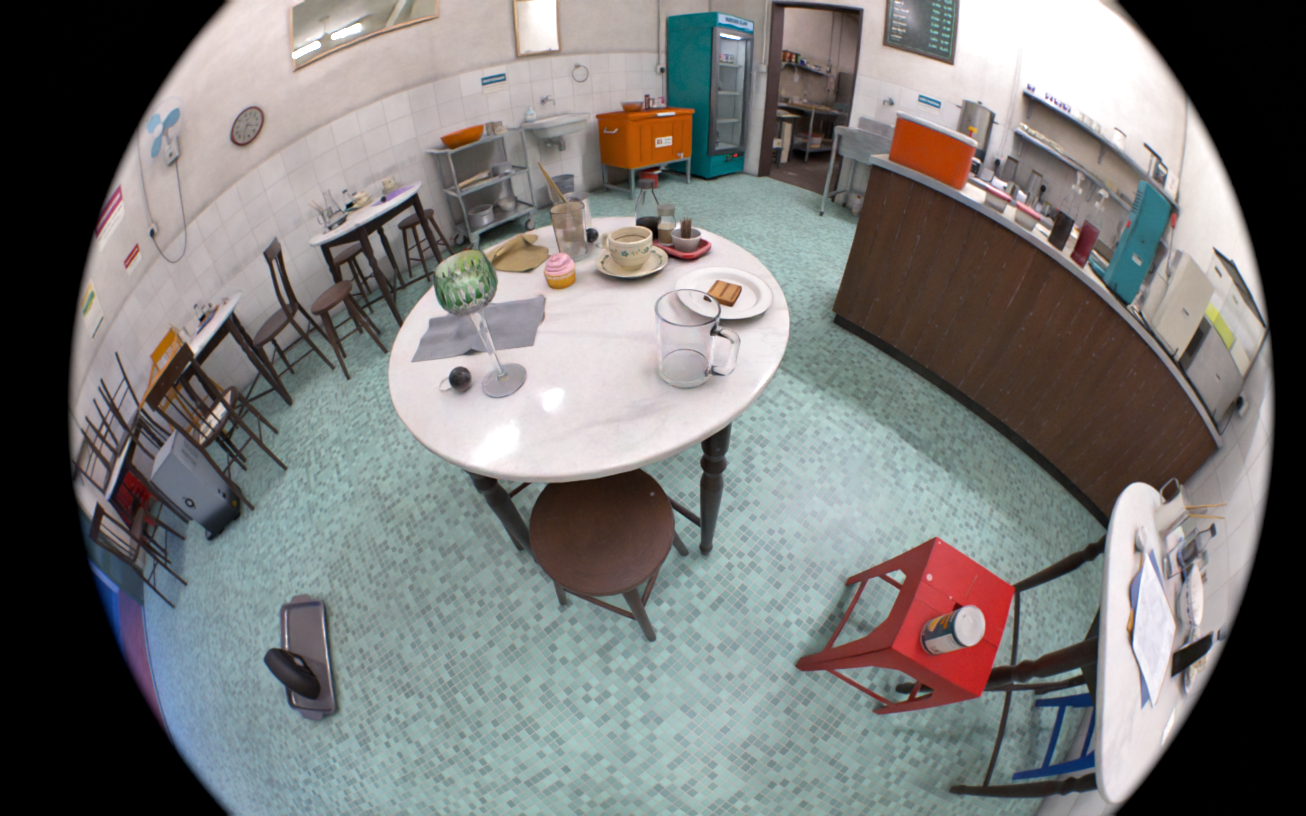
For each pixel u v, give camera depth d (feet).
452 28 4.398
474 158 7.327
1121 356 2.209
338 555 3.184
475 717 2.331
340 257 5.630
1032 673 1.101
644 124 8.362
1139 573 0.709
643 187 2.268
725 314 1.883
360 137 4.776
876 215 4.268
